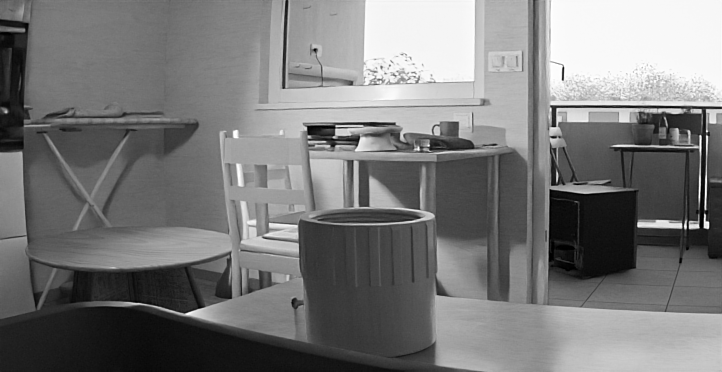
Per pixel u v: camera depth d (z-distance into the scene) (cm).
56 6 255.3
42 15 246.9
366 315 29.9
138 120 272.3
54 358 20.5
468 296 284.0
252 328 33.5
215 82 325.6
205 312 35.7
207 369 21.9
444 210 285.7
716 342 31.9
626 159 480.1
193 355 22.2
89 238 213.9
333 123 247.8
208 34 326.7
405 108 289.6
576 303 312.2
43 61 251.0
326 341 30.4
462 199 282.9
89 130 284.9
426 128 286.8
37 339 19.9
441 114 284.3
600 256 366.6
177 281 211.1
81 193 279.8
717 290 327.7
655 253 436.4
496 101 276.2
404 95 298.4
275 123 313.0
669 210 471.4
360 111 297.0
